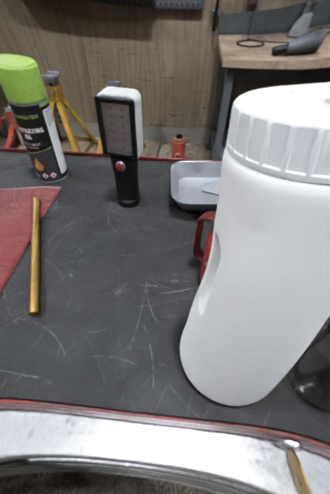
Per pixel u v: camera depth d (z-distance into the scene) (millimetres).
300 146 105
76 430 300
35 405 284
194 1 1915
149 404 289
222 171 150
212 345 219
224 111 1819
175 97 2408
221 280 174
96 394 295
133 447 291
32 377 305
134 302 374
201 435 299
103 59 2237
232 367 218
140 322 354
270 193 120
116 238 458
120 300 376
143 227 477
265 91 144
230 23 1976
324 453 283
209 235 344
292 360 207
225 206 150
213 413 284
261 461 287
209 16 1984
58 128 2570
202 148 2641
